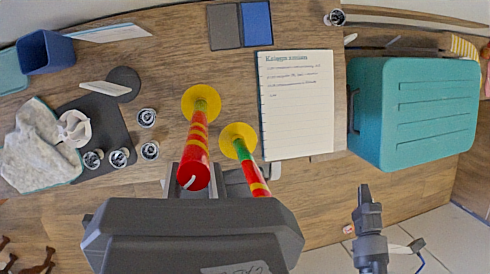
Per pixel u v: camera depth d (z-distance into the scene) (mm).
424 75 640
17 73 368
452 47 926
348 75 790
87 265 1412
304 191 1525
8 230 1232
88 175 456
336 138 536
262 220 122
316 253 1626
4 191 426
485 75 1020
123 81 411
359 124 776
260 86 465
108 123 437
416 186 1721
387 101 639
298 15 447
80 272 1419
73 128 379
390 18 755
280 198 1507
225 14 423
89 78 409
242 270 98
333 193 1572
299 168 1472
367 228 536
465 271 1155
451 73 659
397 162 706
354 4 560
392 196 1692
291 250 130
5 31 292
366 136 745
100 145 445
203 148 189
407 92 644
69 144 377
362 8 561
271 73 457
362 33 782
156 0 391
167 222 112
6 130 394
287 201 1523
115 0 338
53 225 1290
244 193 1263
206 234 112
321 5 449
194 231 111
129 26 295
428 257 1362
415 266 1323
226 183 1206
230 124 483
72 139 371
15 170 406
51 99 403
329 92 488
